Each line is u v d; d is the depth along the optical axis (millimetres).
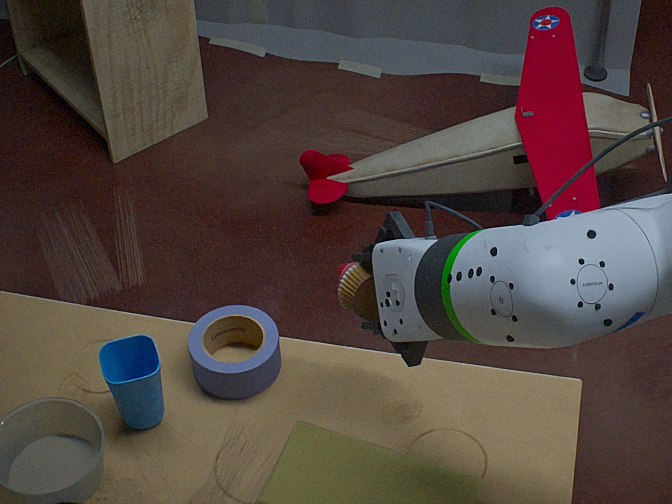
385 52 3208
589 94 2552
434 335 1018
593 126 2467
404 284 1039
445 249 963
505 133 2526
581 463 2124
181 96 2840
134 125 2776
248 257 2545
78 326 1313
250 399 1237
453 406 1237
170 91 2804
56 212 2646
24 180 2735
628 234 878
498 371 1278
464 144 2550
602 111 2494
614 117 2488
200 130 2907
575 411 1235
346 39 3257
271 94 3037
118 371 1190
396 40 3258
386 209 2684
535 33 2783
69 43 3081
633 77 3142
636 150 2521
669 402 2244
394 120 2958
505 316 863
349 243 2590
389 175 2604
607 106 2510
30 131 2890
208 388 1236
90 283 2465
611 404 2238
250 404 1232
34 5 2992
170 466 1162
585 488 2079
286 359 1284
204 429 1202
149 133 2827
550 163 2384
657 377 2295
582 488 2079
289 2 3413
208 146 2856
